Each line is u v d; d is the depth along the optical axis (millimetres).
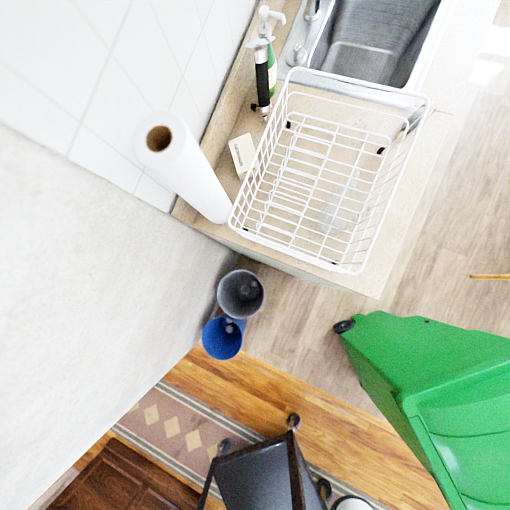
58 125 204
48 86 186
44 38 172
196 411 1390
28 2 157
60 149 213
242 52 434
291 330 1335
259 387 1341
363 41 633
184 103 357
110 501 1148
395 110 464
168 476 1370
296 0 520
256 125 513
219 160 522
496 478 467
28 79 173
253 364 1357
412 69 467
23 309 243
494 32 1275
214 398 1381
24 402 292
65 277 277
